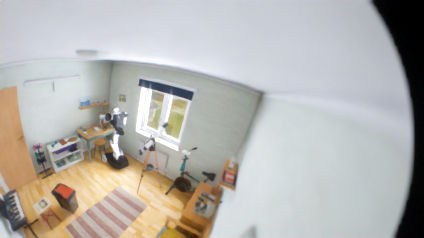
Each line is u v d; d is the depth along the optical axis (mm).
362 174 86
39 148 2159
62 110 2463
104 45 742
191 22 256
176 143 3202
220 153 2620
